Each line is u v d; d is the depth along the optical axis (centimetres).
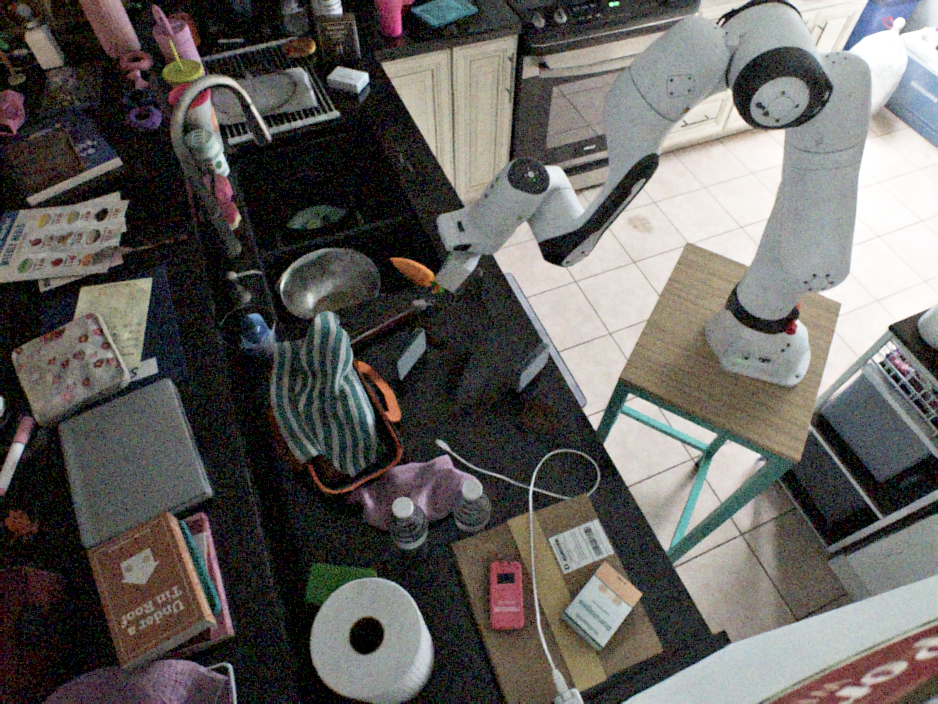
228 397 102.1
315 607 97.6
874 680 24.4
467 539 94.6
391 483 107.7
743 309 112.7
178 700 72.9
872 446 167.2
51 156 130.9
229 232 136.2
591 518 96.9
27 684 71.8
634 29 216.5
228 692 75.7
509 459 113.5
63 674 77.9
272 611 83.2
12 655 71.5
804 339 117.6
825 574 190.9
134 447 96.5
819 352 124.4
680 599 99.9
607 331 243.3
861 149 81.3
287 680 78.4
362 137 175.8
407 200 153.7
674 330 126.8
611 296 253.6
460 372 124.0
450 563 102.5
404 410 118.8
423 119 221.4
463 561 92.7
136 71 153.1
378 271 148.8
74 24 169.3
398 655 69.4
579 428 117.4
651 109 79.9
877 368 152.8
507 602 87.5
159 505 91.3
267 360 124.6
